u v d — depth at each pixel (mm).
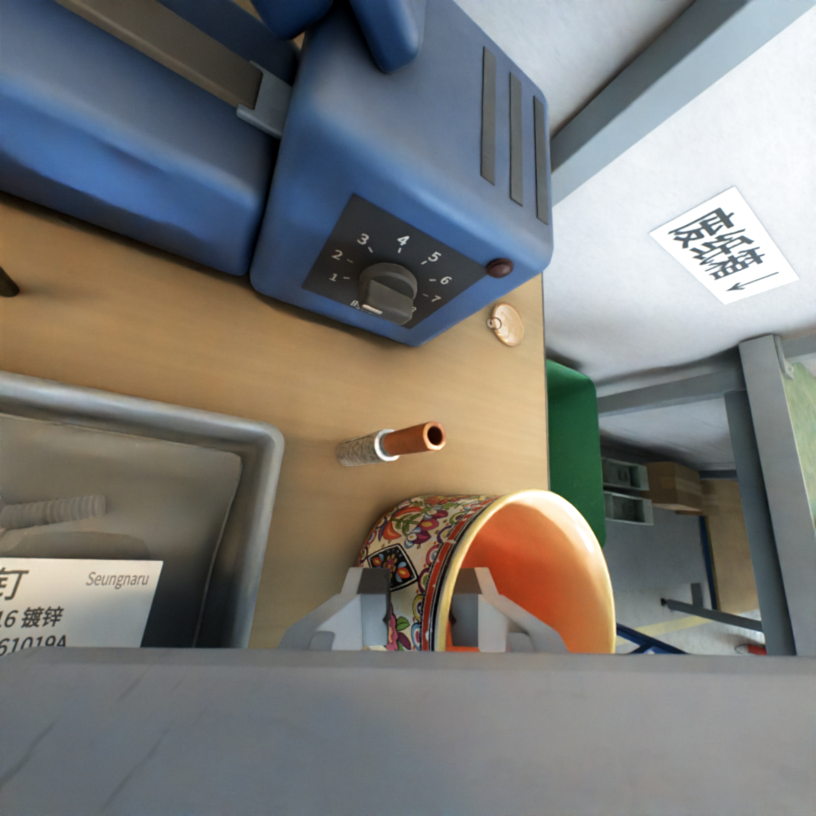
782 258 391
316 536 164
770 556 518
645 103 220
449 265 128
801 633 454
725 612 1547
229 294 163
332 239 120
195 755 53
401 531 143
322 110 83
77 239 136
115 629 106
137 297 143
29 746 55
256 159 116
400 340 191
